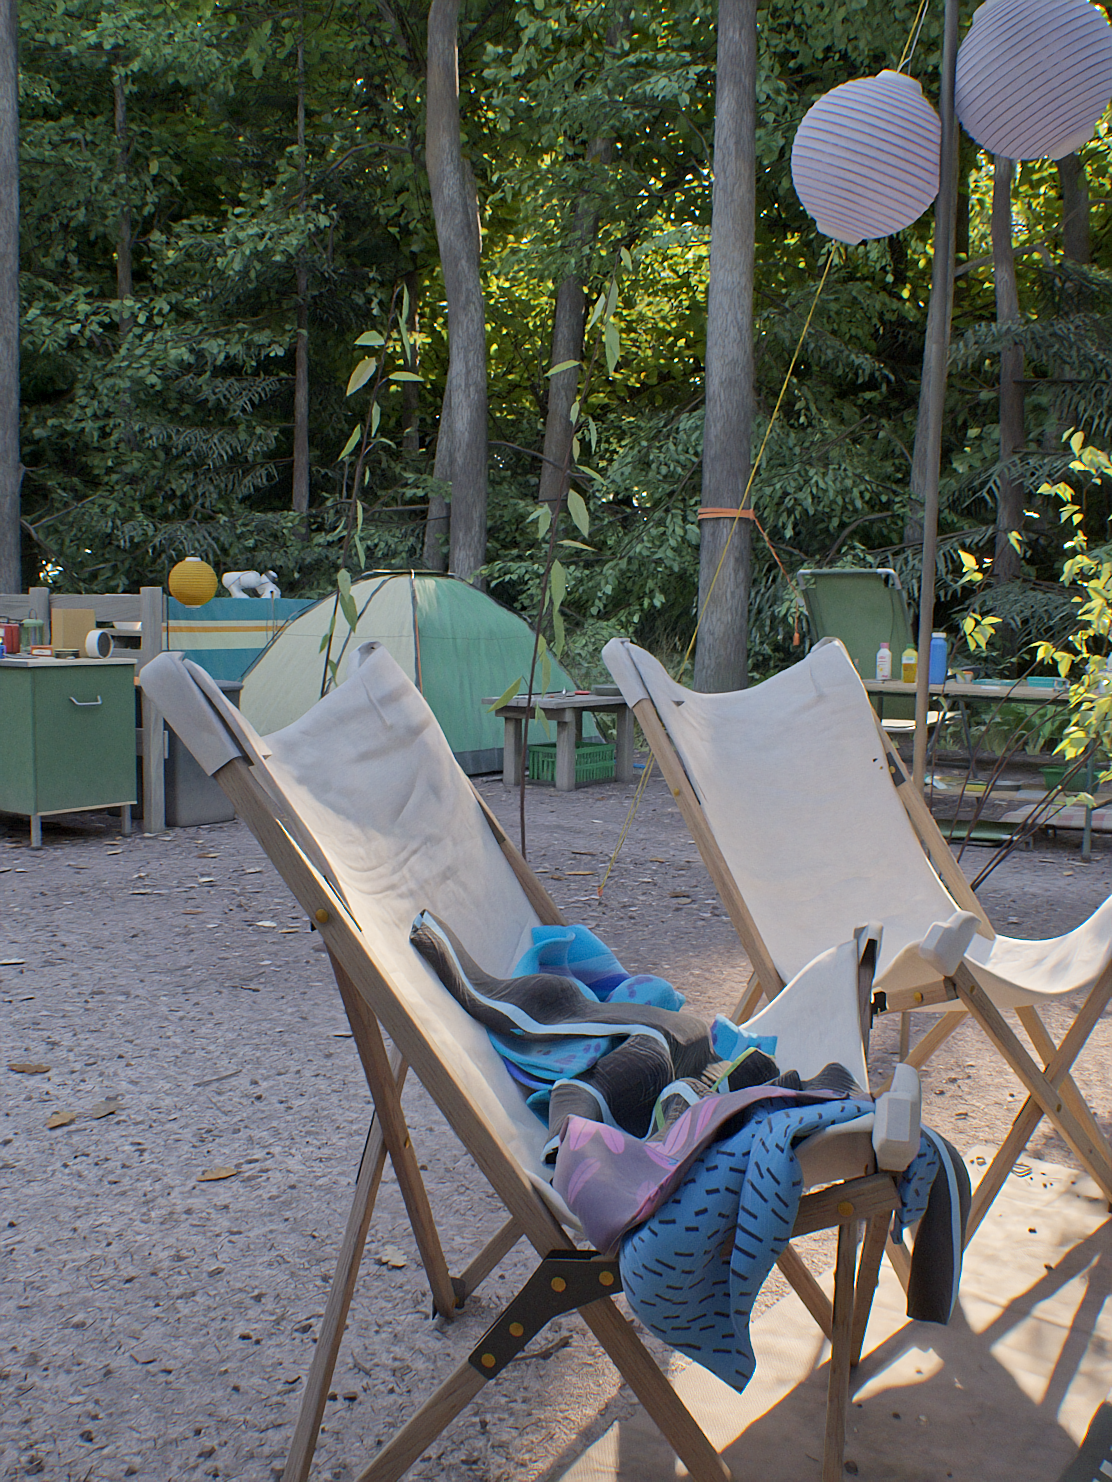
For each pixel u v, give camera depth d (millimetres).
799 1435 1495
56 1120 2395
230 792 1203
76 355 15984
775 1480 1418
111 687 5266
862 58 11139
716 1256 1117
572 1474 1426
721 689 8946
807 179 2426
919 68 10330
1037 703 5198
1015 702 5248
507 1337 1166
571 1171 1174
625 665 2119
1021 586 10289
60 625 5305
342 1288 1401
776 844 2202
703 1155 1115
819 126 2383
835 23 10056
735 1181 1097
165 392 13762
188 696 1198
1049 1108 1867
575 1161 1179
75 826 5592
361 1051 1356
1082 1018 1952
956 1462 1448
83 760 5186
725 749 2270
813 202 2449
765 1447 1476
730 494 8858
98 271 17750
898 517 12394
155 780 5436
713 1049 1602
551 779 7154
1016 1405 1558
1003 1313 1768
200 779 5675
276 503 17130
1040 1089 1844
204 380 13163
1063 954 2078
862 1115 1108
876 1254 1272
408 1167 1505
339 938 1192
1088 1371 1630
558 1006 1518
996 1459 1453
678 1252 1081
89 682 5185
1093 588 3562
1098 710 2934
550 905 1692
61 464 18327
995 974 1779
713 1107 1210
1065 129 2303
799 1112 1109
